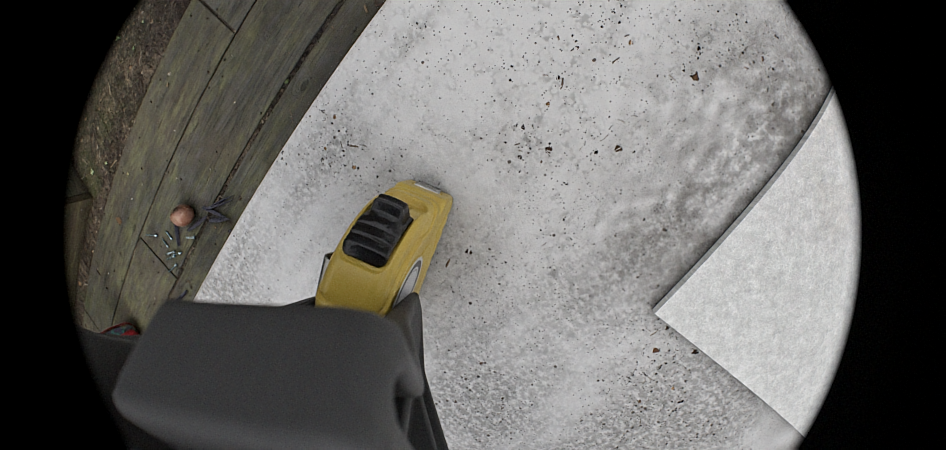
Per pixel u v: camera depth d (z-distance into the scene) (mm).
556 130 139
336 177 161
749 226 129
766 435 154
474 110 142
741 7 114
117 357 52
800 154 118
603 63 129
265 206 172
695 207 136
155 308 1238
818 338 133
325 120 155
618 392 162
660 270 145
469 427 183
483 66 138
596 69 130
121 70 1009
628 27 124
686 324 143
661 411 161
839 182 116
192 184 1056
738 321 138
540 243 151
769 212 126
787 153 123
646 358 155
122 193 1132
